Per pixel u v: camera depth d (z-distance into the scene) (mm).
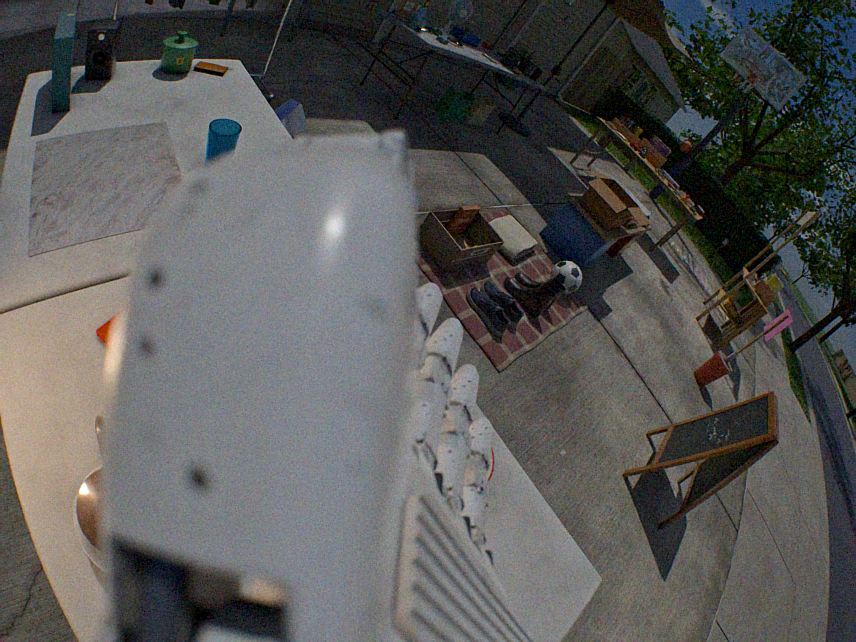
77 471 341
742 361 4424
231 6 2471
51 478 314
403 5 2651
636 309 3232
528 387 1966
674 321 3621
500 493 649
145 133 700
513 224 2709
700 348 3655
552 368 2150
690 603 1600
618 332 2803
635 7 3477
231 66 1038
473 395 161
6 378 329
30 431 323
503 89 5864
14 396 327
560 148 5169
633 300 3307
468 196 2826
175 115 783
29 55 1412
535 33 5633
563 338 2373
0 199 422
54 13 1772
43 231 459
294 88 2627
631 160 6806
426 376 131
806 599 2242
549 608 548
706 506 2174
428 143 3062
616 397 2313
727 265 8122
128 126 683
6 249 400
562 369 2191
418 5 2714
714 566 1869
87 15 1978
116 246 535
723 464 1711
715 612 1635
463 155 3249
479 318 2073
